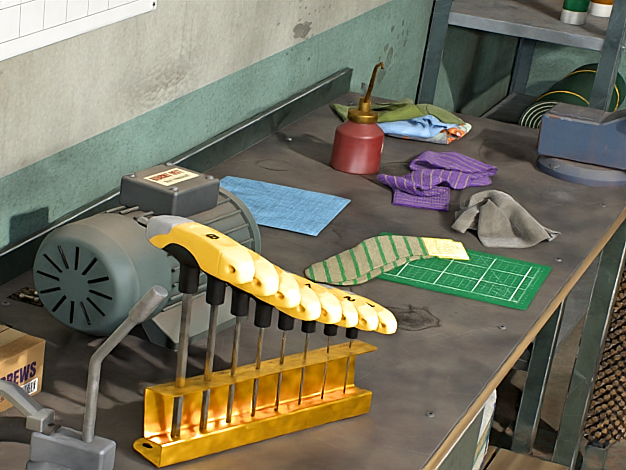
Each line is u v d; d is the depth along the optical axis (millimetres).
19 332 1671
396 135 2716
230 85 2481
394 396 1770
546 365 3301
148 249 1757
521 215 2298
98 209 2124
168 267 1773
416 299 2044
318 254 2158
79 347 1801
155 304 1304
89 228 1746
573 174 2585
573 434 2999
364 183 2469
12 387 1397
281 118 2677
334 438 1660
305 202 2346
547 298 2097
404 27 3257
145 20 2140
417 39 3370
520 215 2299
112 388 1714
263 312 1577
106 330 1765
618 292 3173
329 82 2855
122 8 2049
